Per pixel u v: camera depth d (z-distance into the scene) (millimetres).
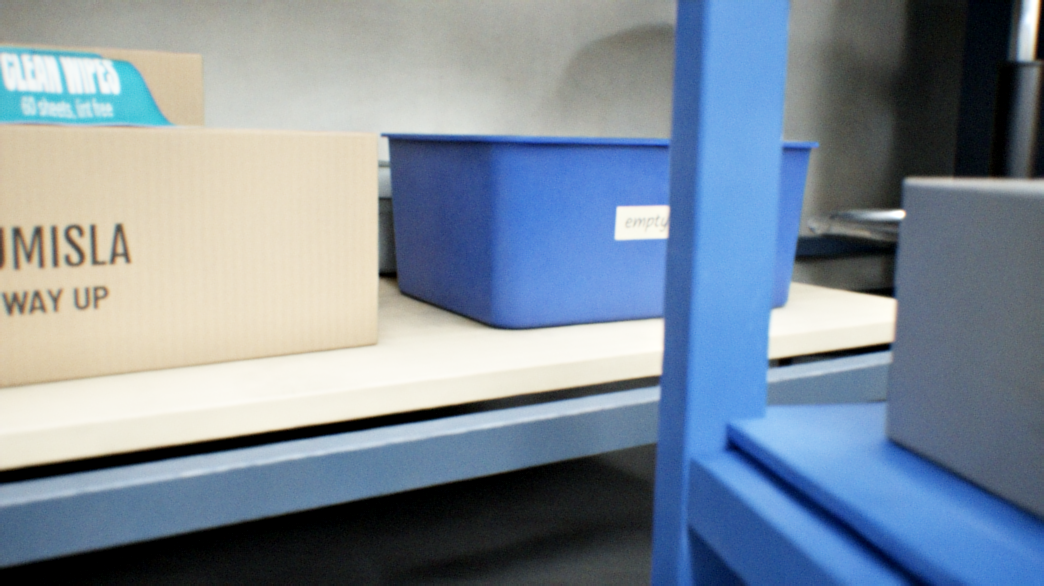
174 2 1169
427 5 1342
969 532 304
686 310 417
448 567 810
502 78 1419
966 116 1635
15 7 1082
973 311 342
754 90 402
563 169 729
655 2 1548
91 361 572
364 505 941
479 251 748
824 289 981
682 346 422
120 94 616
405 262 873
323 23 1269
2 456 475
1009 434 325
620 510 942
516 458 584
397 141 859
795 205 844
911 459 373
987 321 335
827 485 343
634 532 890
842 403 737
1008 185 342
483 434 570
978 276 340
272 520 900
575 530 892
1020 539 299
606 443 620
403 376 595
